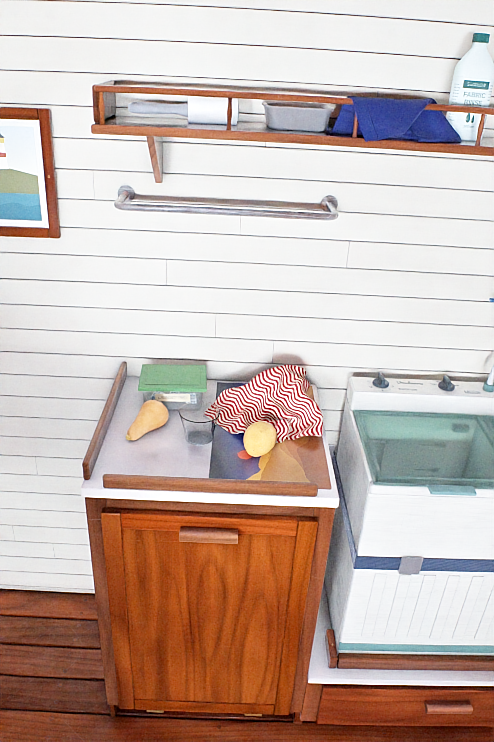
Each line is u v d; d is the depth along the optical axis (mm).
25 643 1873
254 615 1415
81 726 1647
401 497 1306
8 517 1900
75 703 1706
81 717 1670
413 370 1645
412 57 1279
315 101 1146
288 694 1553
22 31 1256
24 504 1874
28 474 1822
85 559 1985
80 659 1835
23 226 1448
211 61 1285
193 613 1413
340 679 1531
